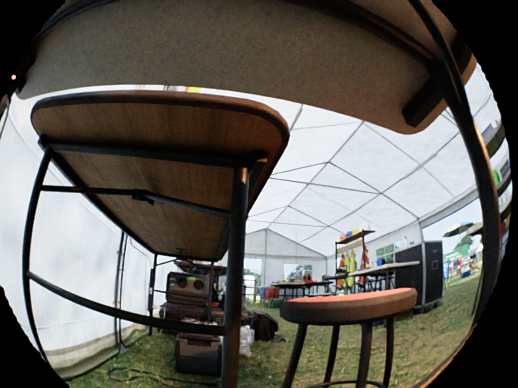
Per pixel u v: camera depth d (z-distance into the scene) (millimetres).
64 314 523
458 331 654
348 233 4321
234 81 269
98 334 779
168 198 510
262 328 1899
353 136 4491
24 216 373
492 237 83
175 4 165
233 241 394
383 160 4558
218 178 566
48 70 197
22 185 360
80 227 733
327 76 248
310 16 176
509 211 640
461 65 131
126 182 612
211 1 166
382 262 2505
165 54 227
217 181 581
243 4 170
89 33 171
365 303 335
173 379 747
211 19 187
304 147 4388
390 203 5608
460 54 117
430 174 4052
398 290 367
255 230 10787
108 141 428
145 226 1061
